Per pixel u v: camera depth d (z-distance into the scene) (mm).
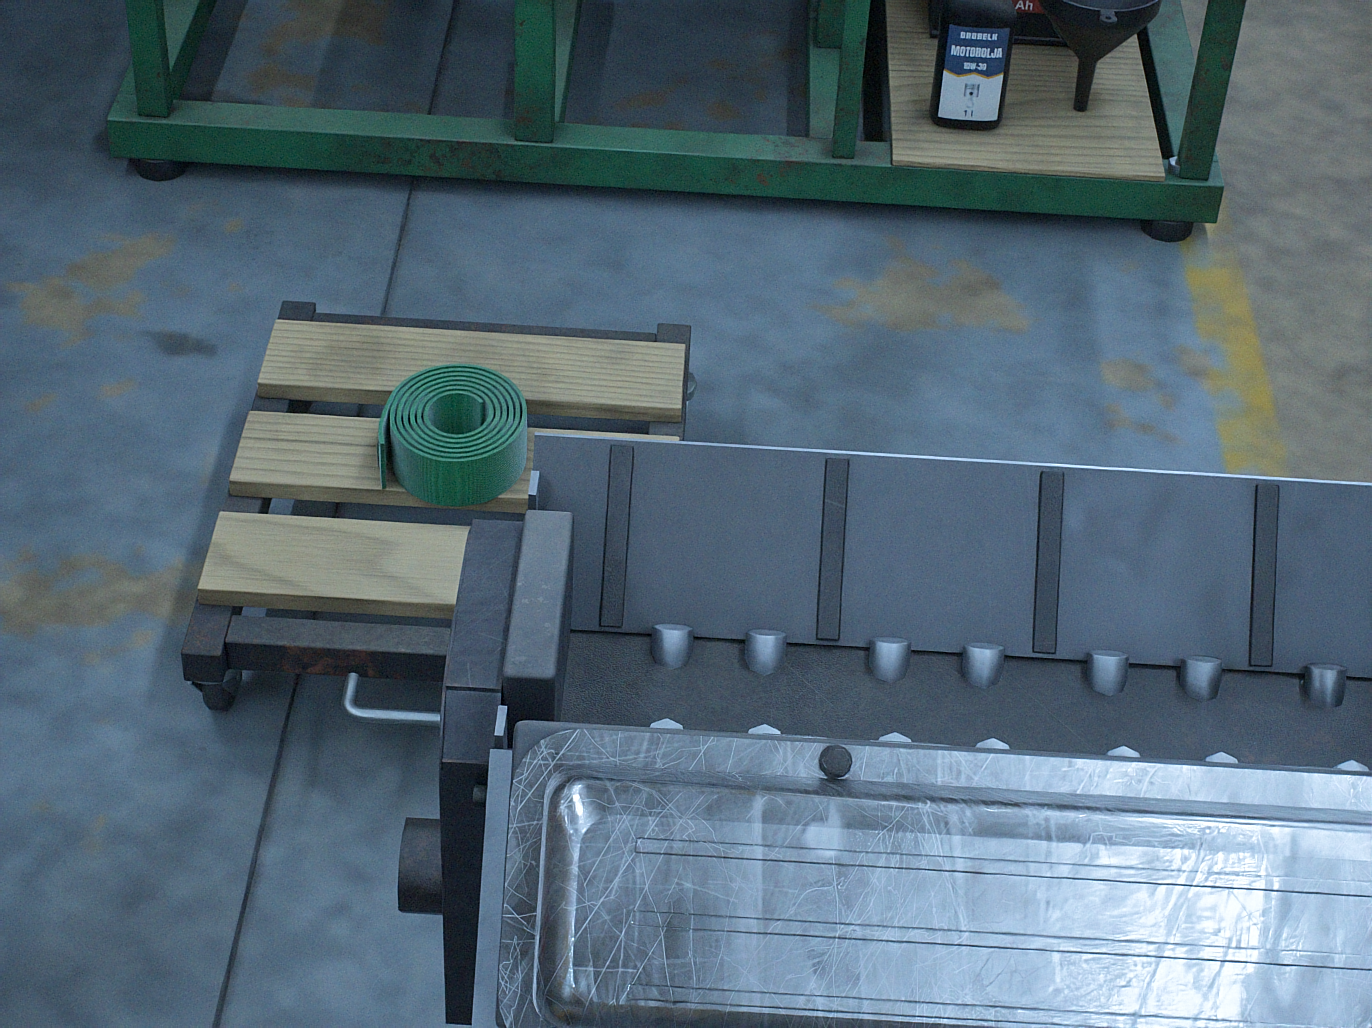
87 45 3552
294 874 2364
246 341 3020
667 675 1245
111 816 2410
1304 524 1271
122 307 3062
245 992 2252
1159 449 2937
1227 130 3515
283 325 2788
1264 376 3060
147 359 2982
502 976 1011
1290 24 3766
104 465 2824
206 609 2451
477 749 1156
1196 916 955
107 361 2976
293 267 3146
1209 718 1239
